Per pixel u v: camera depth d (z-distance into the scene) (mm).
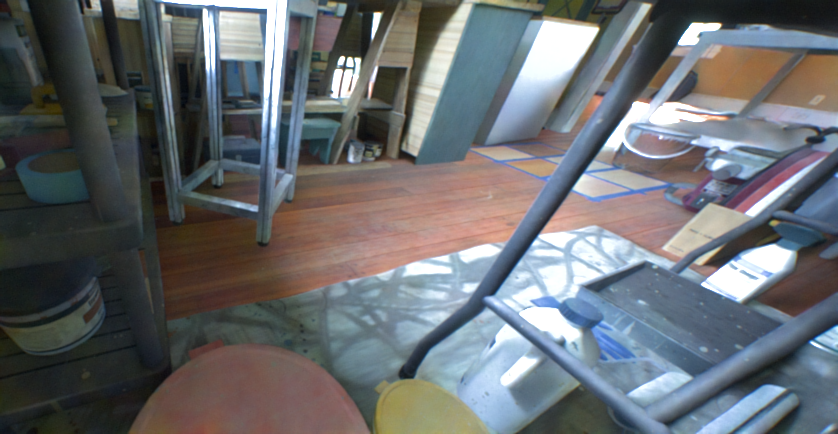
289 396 374
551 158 2111
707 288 901
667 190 1602
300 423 349
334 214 1267
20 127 573
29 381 510
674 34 267
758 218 839
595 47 2480
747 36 1750
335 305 842
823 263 1195
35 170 407
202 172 1195
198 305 814
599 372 720
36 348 532
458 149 1861
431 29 1582
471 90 1634
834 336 807
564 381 476
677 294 903
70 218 360
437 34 1555
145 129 1702
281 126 1605
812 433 632
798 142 1940
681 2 258
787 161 992
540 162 2022
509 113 2172
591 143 325
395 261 1029
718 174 1351
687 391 315
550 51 1996
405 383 523
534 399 514
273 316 796
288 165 1218
